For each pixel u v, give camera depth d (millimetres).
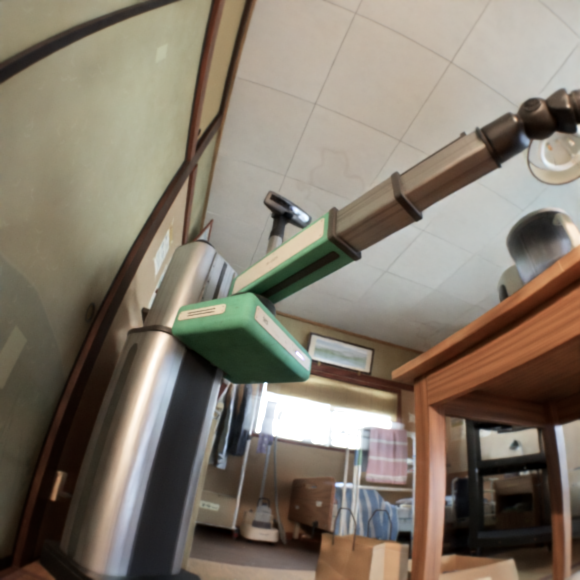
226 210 2656
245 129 2027
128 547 517
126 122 736
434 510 478
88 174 650
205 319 732
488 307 3221
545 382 630
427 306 3365
